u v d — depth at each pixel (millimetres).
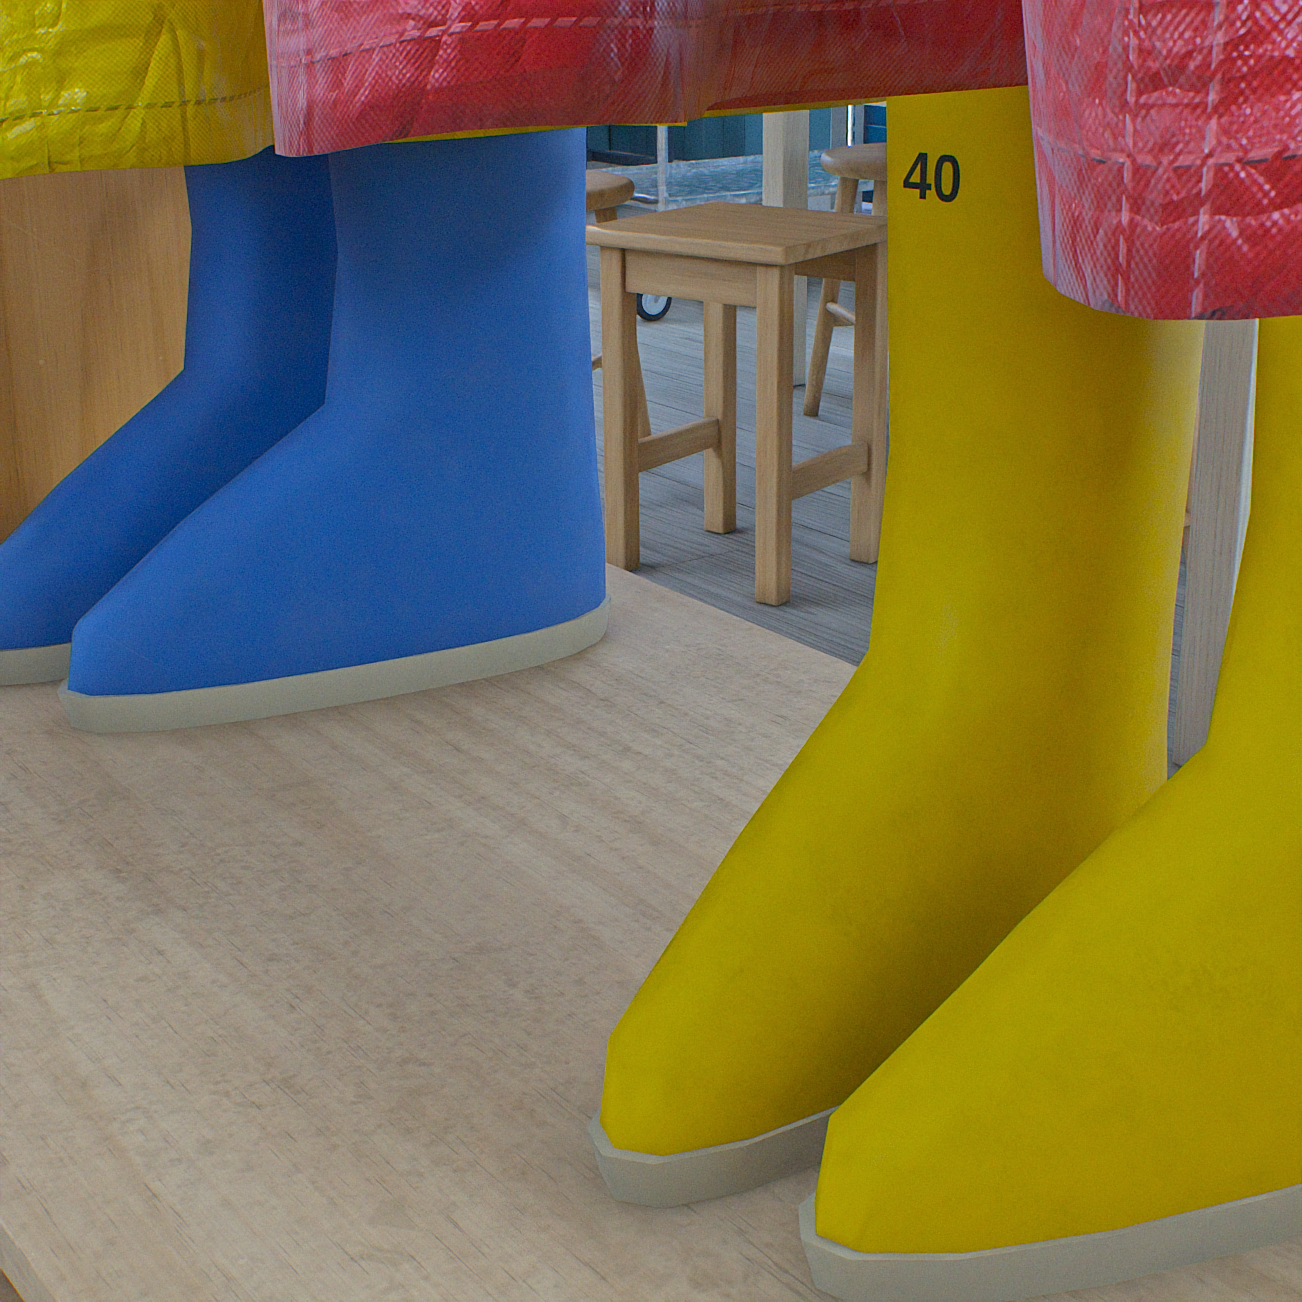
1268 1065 562
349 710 976
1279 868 557
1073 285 220
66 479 1034
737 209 2826
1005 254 603
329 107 342
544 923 770
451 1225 595
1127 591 658
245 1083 668
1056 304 608
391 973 736
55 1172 622
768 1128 607
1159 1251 567
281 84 354
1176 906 557
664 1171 595
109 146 522
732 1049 596
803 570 2839
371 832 847
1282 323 545
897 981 622
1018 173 594
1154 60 203
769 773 900
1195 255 202
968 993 567
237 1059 682
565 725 955
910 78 441
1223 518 2071
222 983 730
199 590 945
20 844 840
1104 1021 549
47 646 1010
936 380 626
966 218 603
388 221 940
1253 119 195
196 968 740
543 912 779
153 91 522
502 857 824
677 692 993
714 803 871
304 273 1038
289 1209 603
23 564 1005
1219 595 2095
